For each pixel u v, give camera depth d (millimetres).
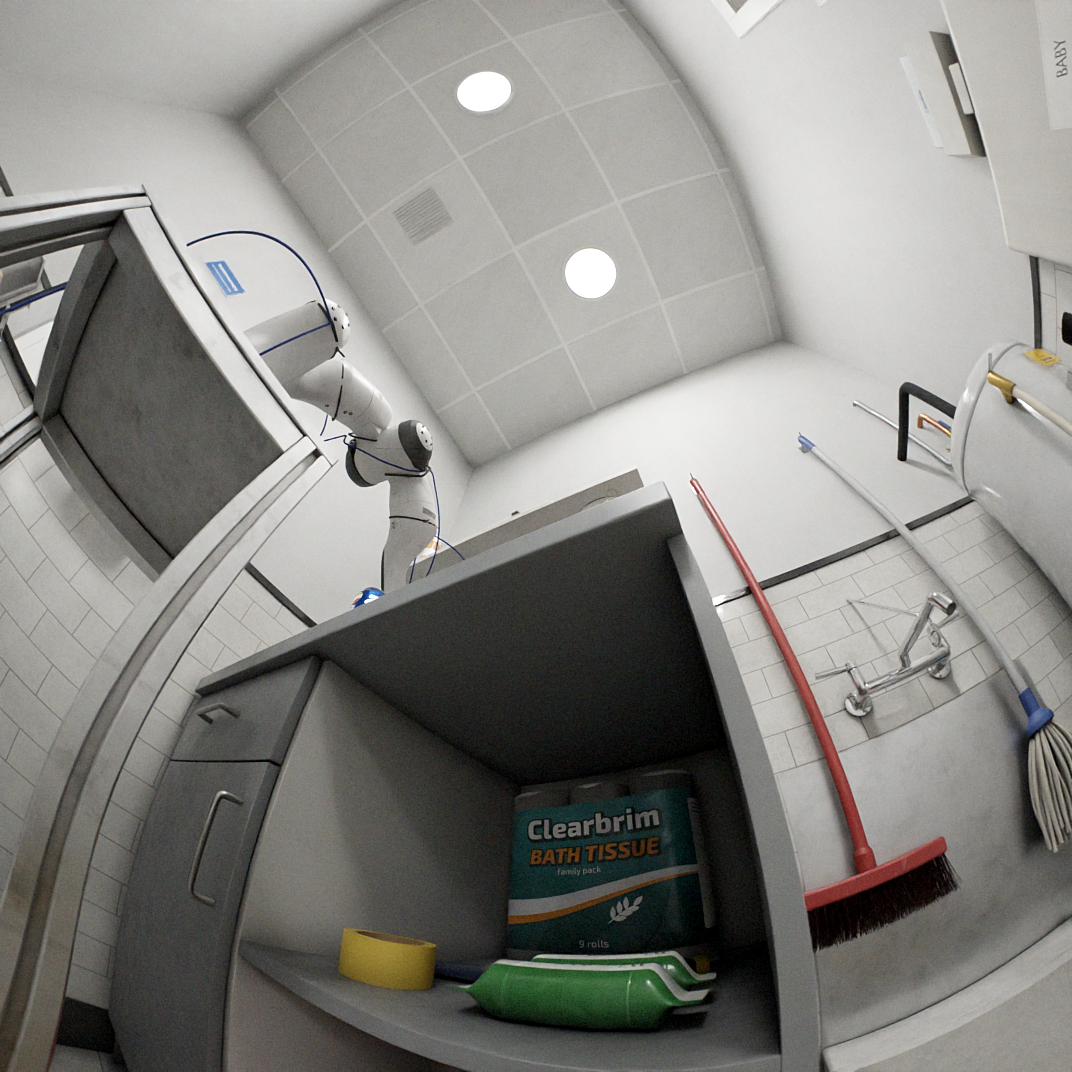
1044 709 269
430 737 611
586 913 420
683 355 2003
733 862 503
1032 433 307
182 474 327
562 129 1187
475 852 582
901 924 270
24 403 280
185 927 201
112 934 188
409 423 769
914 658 556
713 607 265
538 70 921
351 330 1636
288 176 1205
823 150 633
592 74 929
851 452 1010
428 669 486
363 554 1322
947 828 327
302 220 1383
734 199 1363
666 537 340
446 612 411
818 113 491
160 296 173
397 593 428
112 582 508
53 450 238
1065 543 265
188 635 169
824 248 1048
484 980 189
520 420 2317
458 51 795
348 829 396
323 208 1393
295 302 1269
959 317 588
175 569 171
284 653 484
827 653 678
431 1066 245
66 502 416
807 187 871
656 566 363
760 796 165
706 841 552
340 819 393
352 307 1692
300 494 286
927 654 496
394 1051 231
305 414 1219
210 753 434
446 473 2152
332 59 675
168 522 371
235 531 225
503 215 1521
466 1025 149
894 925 277
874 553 756
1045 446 281
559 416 2296
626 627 422
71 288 125
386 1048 227
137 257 141
